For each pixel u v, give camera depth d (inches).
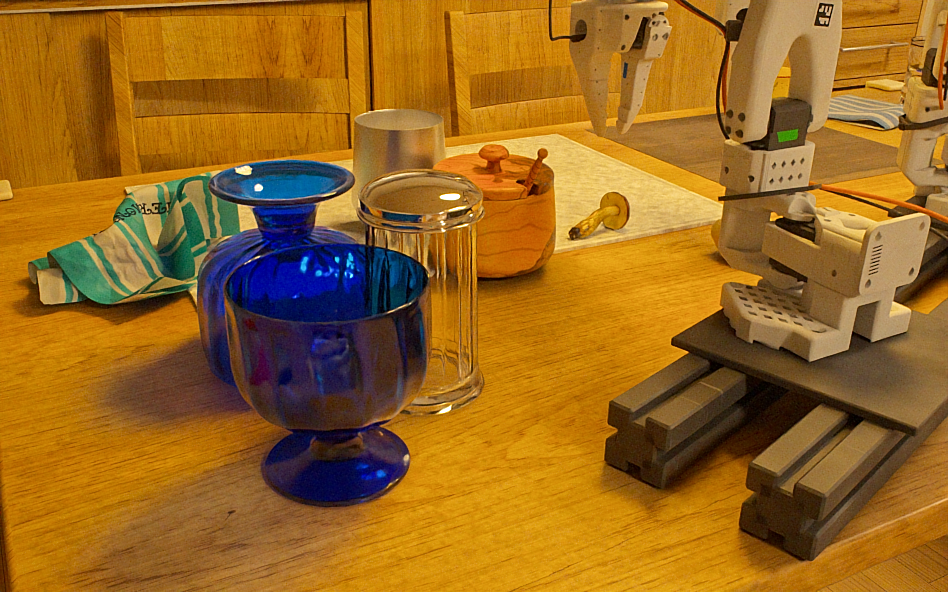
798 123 22.47
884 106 52.60
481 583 17.05
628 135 46.96
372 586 16.94
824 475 17.53
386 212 20.37
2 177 63.09
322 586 16.92
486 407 22.72
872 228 19.86
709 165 42.22
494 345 25.73
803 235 22.08
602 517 18.87
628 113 28.25
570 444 21.28
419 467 20.37
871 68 98.42
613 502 19.33
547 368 24.57
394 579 17.12
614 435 20.43
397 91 74.24
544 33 67.74
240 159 71.08
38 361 24.52
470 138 46.07
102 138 65.81
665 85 87.55
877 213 36.50
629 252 32.30
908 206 22.99
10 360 24.54
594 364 24.81
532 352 25.39
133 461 20.42
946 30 28.01
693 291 29.31
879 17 96.08
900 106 51.07
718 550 17.99
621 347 25.73
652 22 26.88
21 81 61.40
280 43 62.44
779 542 18.23
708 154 43.91
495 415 22.39
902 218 20.29
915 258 20.98
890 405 19.46
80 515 18.68
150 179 39.17
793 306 22.41
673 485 19.90
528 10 66.70
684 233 34.12
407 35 72.83
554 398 23.16
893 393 19.92
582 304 28.30
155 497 19.26
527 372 24.35
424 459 20.65
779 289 23.15
